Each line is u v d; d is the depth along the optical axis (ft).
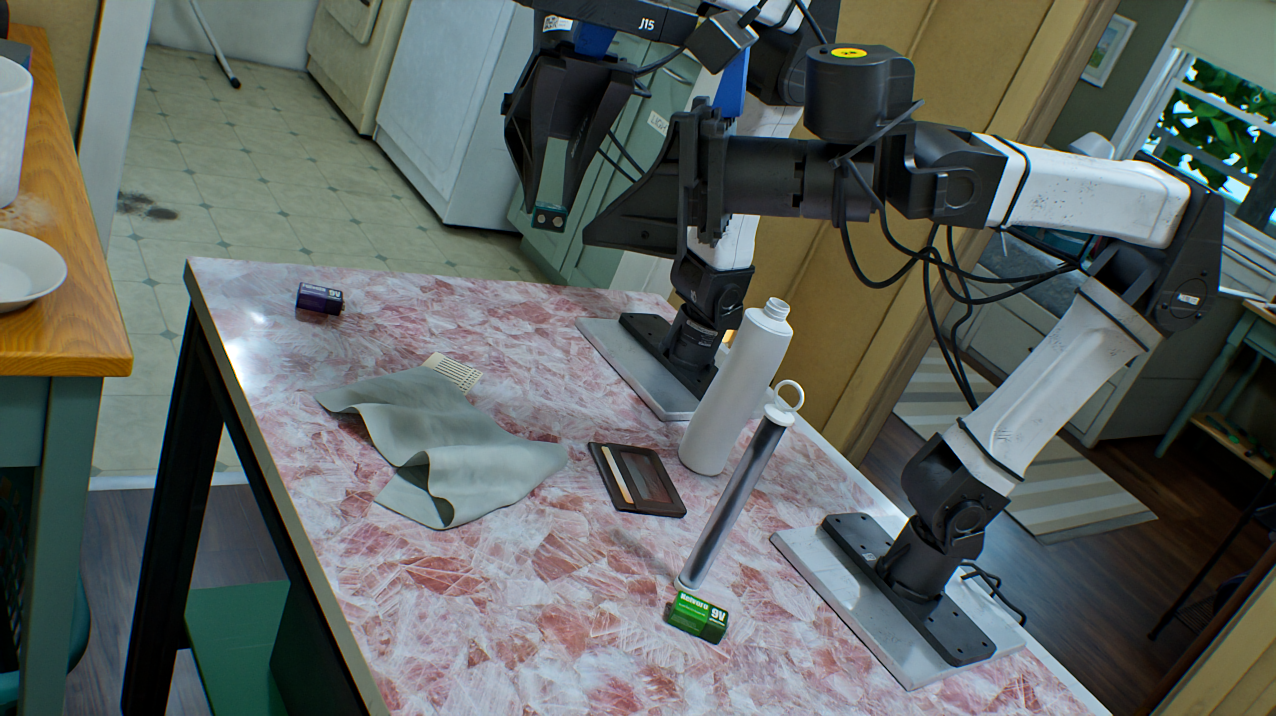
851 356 7.060
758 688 2.478
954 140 2.262
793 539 3.091
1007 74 6.117
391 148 11.471
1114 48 15.470
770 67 3.164
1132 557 9.989
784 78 3.120
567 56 2.393
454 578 2.408
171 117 10.351
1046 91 5.927
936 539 2.904
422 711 2.015
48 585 2.465
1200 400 12.834
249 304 3.134
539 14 2.597
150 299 7.197
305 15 13.060
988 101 6.224
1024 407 2.711
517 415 3.183
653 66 3.054
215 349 2.948
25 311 2.165
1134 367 11.954
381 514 2.508
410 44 11.012
